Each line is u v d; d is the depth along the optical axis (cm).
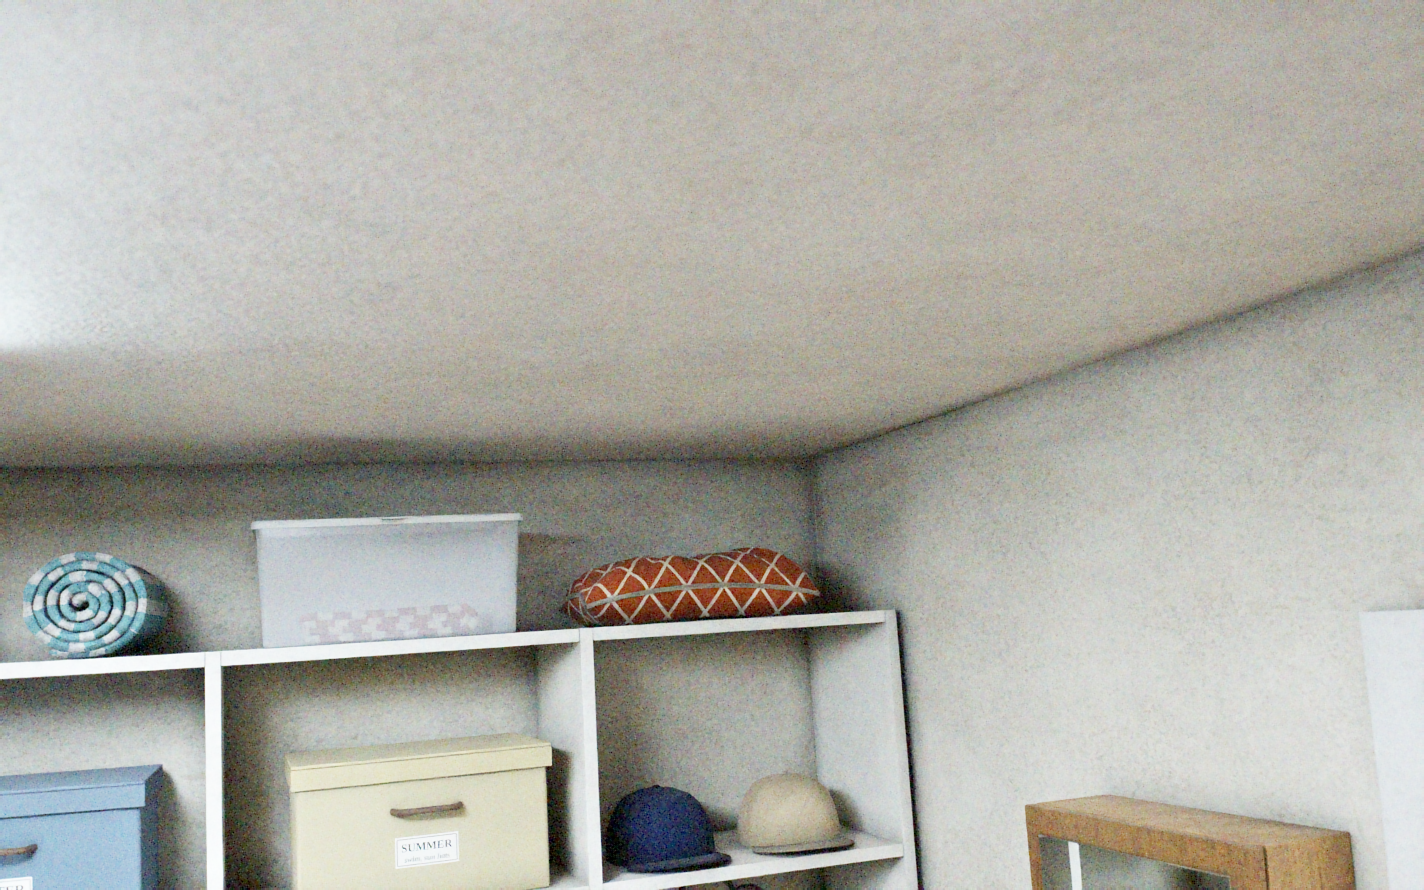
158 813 192.8
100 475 196.9
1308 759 129.0
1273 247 111.7
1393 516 119.2
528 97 71.2
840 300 120.8
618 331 127.9
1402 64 73.6
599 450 211.8
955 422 191.7
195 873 193.4
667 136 77.9
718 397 168.7
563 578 219.9
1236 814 138.4
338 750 195.8
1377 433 120.8
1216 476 140.9
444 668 210.7
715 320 125.7
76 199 82.5
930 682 199.5
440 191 85.2
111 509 196.8
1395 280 118.7
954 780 193.1
